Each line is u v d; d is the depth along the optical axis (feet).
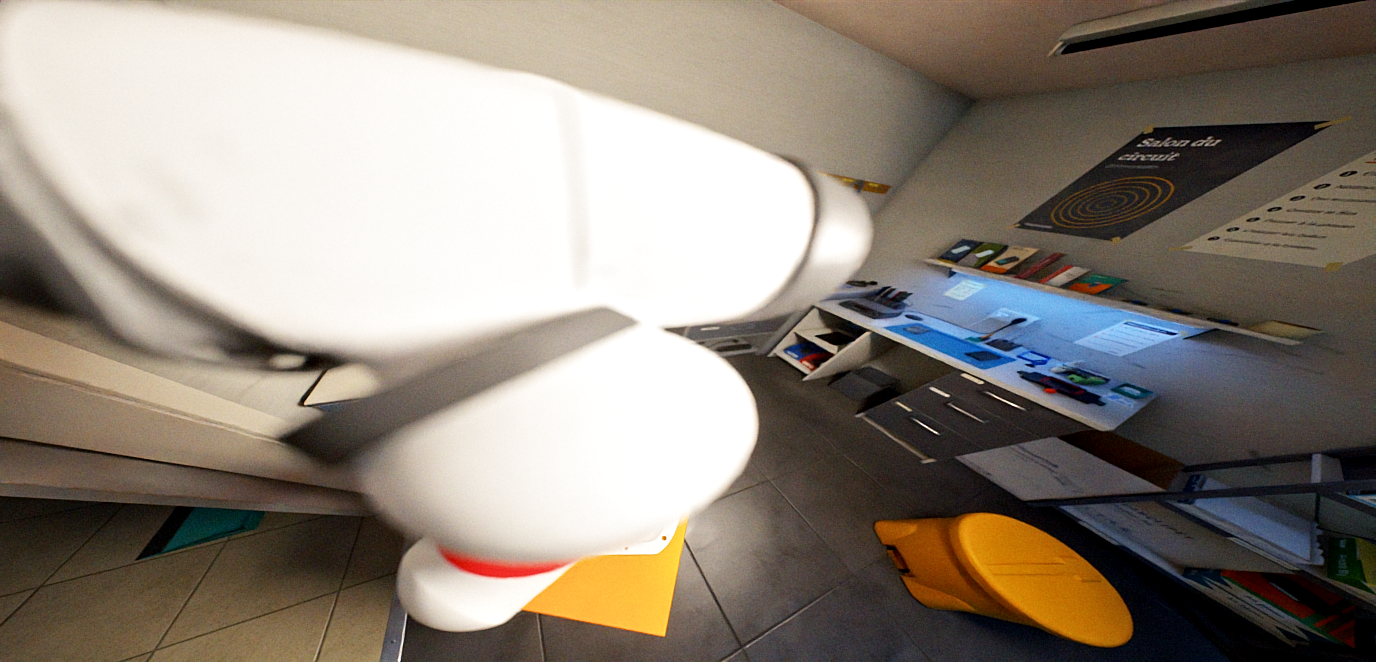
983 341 4.641
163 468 1.580
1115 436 4.028
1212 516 3.008
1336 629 2.704
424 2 2.161
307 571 2.645
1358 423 2.807
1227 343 3.238
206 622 2.304
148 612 2.315
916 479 4.384
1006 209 4.371
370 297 0.179
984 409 3.783
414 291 0.184
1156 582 3.448
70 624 2.216
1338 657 2.622
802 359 6.585
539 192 0.175
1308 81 2.613
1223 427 3.389
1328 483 2.476
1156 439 3.798
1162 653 2.849
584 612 1.195
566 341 0.191
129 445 1.344
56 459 1.264
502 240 0.182
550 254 0.197
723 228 0.231
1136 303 3.423
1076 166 3.754
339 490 2.662
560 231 0.190
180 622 2.289
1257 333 2.832
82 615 2.262
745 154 0.245
